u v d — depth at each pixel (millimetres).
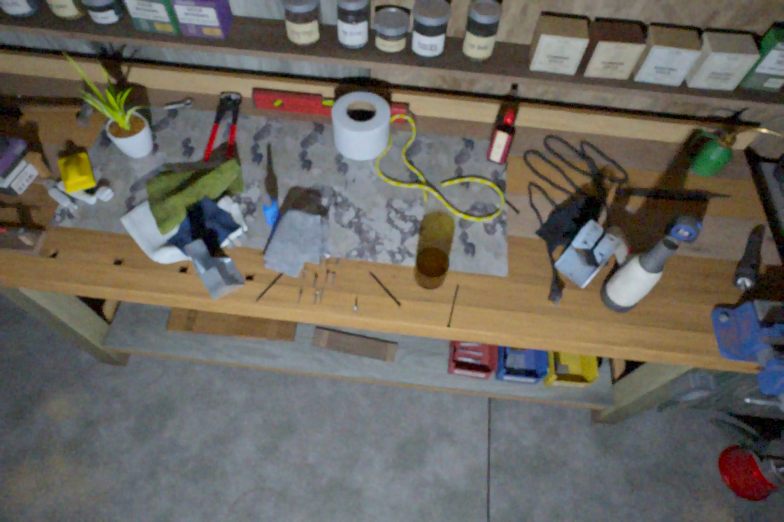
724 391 1643
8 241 1181
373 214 1278
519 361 1777
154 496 1713
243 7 1289
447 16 1148
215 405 1877
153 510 1692
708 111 1411
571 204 1277
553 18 1186
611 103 1425
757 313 1091
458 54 1259
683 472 1814
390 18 1207
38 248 1186
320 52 1245
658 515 1739
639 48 1158
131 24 1276
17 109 1394
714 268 1233
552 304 1150
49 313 1494
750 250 1228
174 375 1929
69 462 1758
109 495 1710
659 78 1218
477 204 1306
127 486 1726
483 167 1371
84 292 1183
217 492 1727
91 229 1226
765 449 1643
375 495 1741
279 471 1769
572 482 1784
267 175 1331
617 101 1416
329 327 1824
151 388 1900
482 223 1276
